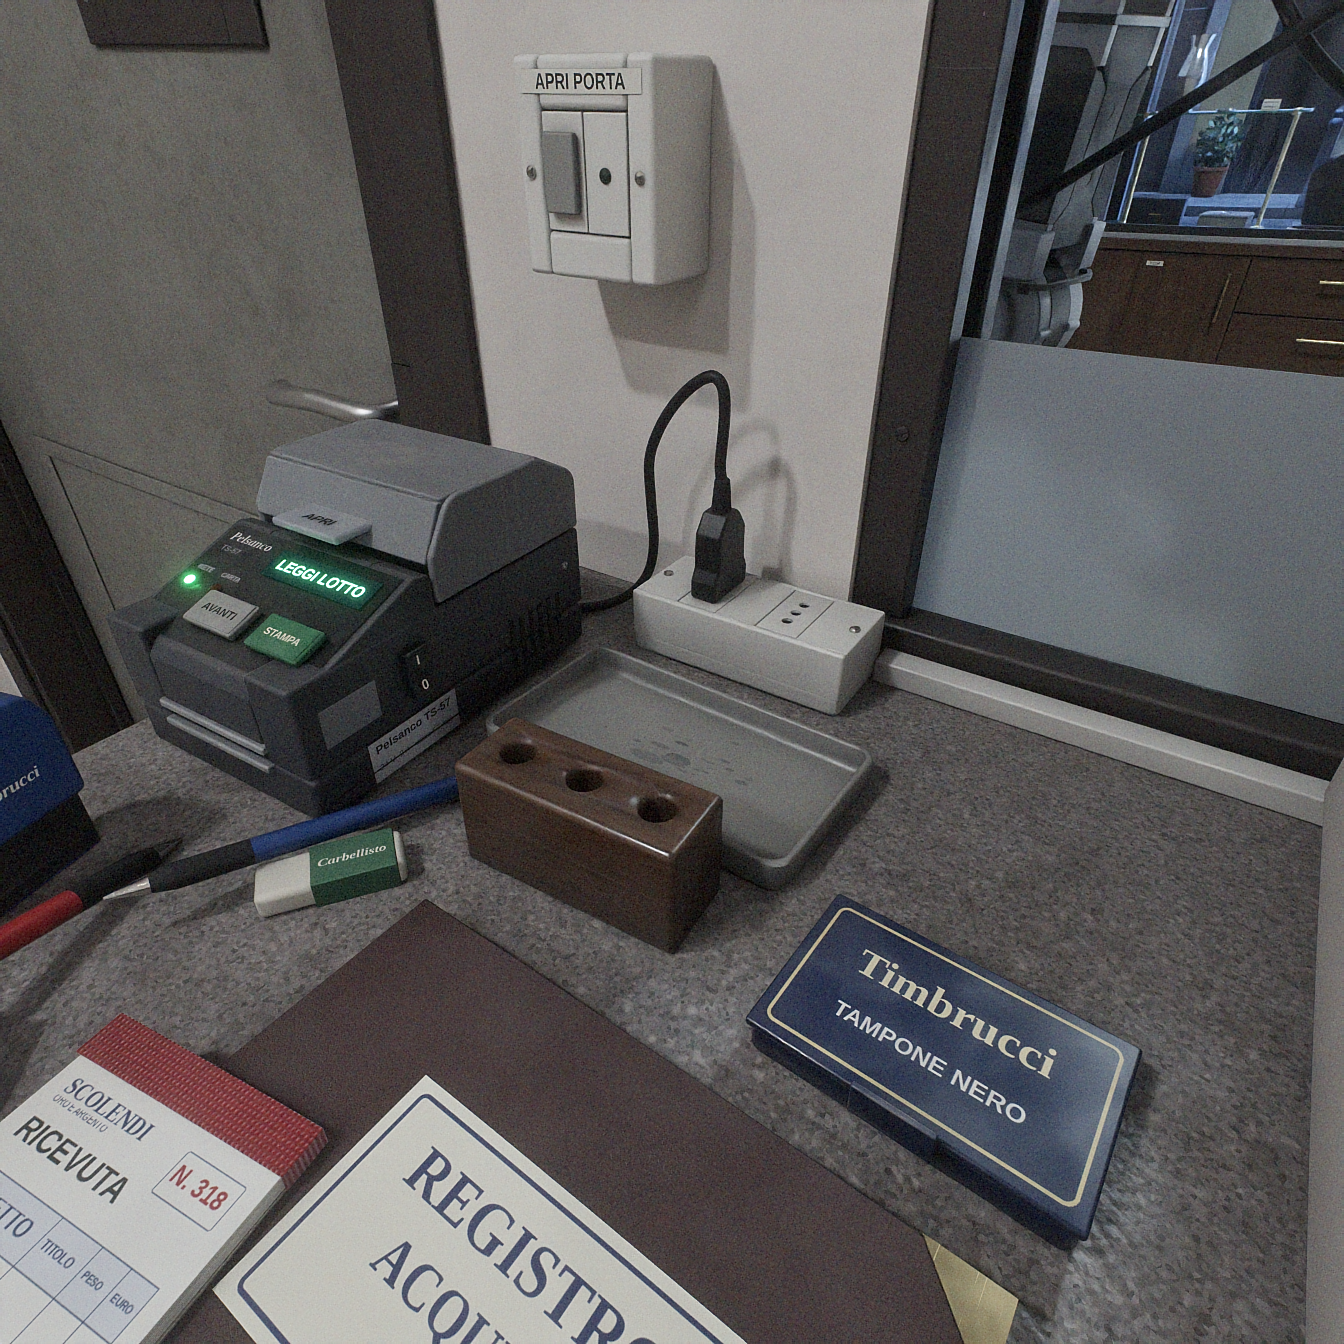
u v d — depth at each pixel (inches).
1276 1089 10.30
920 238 14.07
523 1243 8.10
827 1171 8.64
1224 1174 9.50
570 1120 9.05
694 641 17.34
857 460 16.23
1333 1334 7.17
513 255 18.50
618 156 14.22
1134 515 14.91
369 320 26.86
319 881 12.30
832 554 17.46
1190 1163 9.58
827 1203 8.40
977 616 17.35
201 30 25.01
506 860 12.71
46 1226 8.09
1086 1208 8.64
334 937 12.04
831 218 14.54
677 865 10.86
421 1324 7.60
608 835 11.15
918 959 11.04
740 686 17.22
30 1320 7.51
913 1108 9.43
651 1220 8.27
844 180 14.17
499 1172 8.61
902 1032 10.18
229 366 32.11
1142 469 14.53
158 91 27.42
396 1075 9.47
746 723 15.79
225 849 12.29
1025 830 13.82
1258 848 13.54
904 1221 9.04
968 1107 9.45
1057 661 16.20
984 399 15.39
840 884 12.84
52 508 47.15
